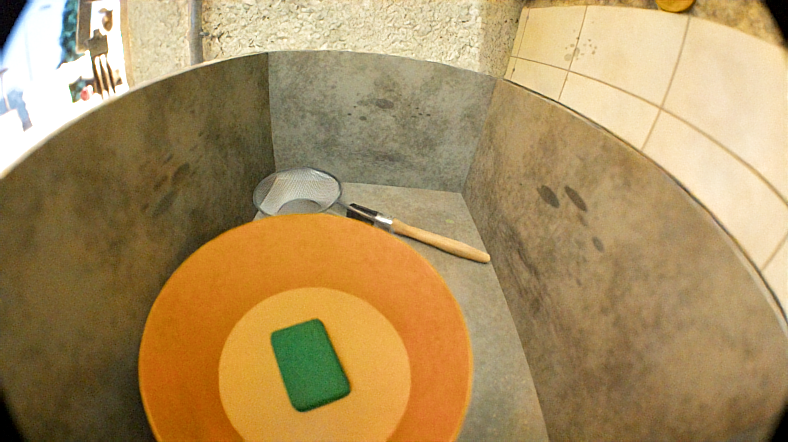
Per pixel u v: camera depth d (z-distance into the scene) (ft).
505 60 1.275
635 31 0.393
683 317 0.278
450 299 0.654
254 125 1.069
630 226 0.468
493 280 1.143
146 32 0.799
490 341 0.891
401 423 0.608
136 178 0.391
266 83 1.094
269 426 0.534
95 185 0.262
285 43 1.140
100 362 0.230
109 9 1.170
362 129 1.370
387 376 0.738
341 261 0.906
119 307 0.329
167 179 0.518
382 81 1.190
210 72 0.606
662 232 0.368
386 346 0.823
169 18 0.808
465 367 0.517
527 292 0.909
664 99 0.373
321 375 0.619
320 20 1.079
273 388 0.631
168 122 0.475
